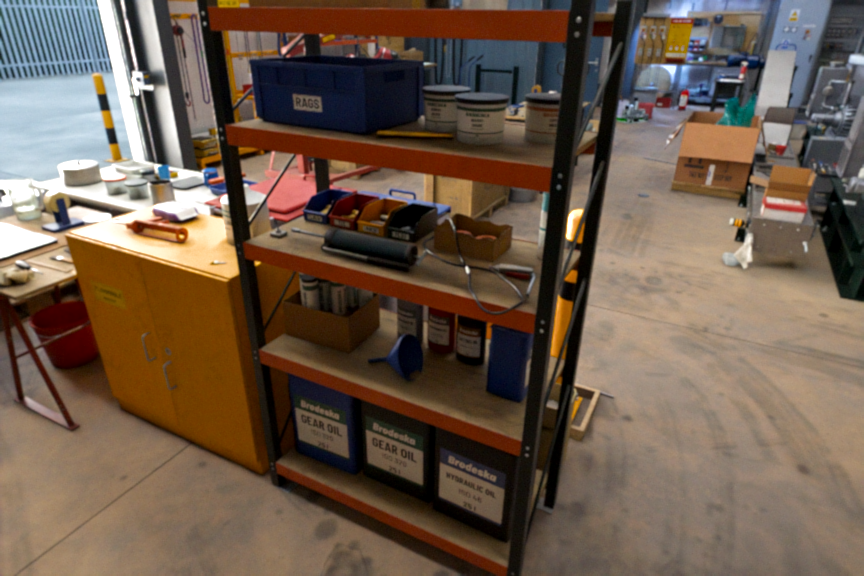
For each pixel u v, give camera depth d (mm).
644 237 4805
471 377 1787
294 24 1342
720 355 3134
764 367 3032
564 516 2109
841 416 2665
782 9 10854
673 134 6326
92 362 2988
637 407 2705
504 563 1767
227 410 2175
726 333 3355
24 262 2438
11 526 2034
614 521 2091
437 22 1175
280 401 2272
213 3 1458
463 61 10342
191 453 2383
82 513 2091
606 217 5273
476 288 1467
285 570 1889
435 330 1880
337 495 2038
